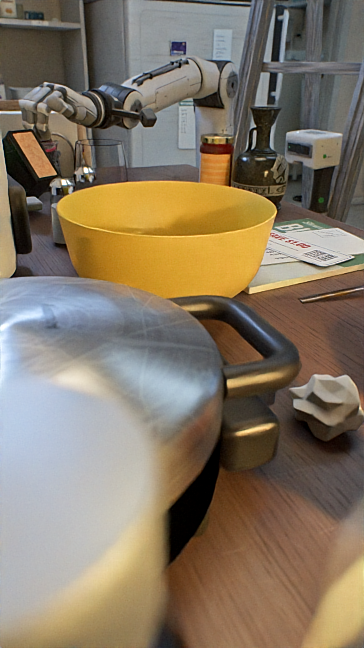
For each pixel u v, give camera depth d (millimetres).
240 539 266
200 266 419
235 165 837
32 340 236
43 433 65
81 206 533
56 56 2666
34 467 59
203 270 423
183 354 249
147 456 61
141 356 236
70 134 1025
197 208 586
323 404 328
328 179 1240
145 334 254
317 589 242
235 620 228
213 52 2214
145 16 2041
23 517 53
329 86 3496
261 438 281
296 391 348
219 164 869
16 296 281
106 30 2251
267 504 287
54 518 53
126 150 2301
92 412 69
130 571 51
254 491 296
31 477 58
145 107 1008
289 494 294
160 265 414
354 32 3386
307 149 1154
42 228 750
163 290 429
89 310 267
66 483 57
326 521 278
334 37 3383
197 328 281
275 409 366
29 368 216
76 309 268
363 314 510
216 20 2167
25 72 2635
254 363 262
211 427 228
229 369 256
